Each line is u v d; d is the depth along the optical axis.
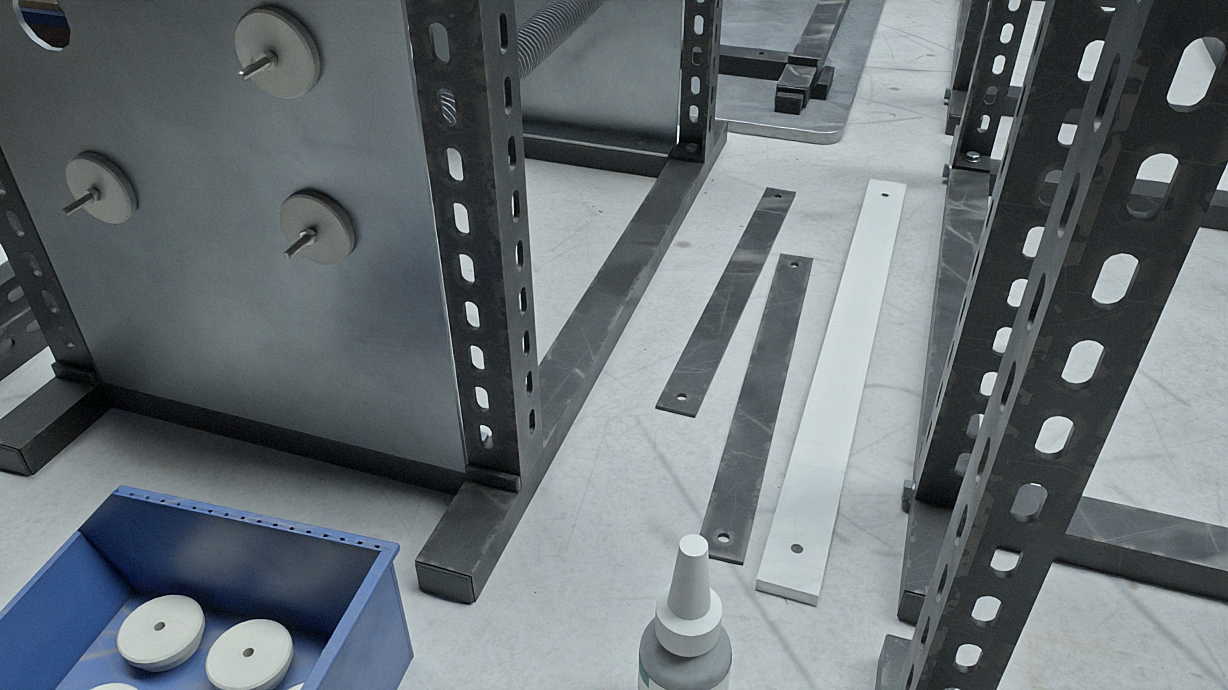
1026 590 0.281
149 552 0.422
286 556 0.396
